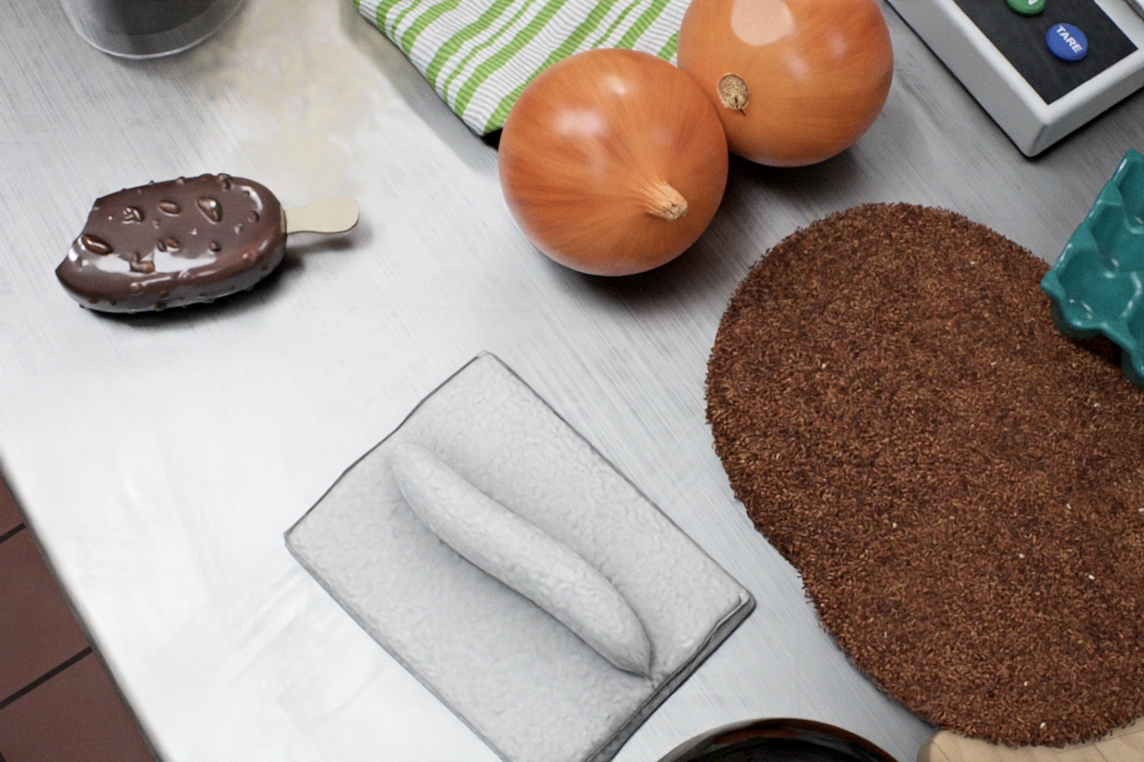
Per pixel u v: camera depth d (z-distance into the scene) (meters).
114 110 0.566
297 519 0.506
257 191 0.526
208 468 0.513
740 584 0.489
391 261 0.542
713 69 0.507
